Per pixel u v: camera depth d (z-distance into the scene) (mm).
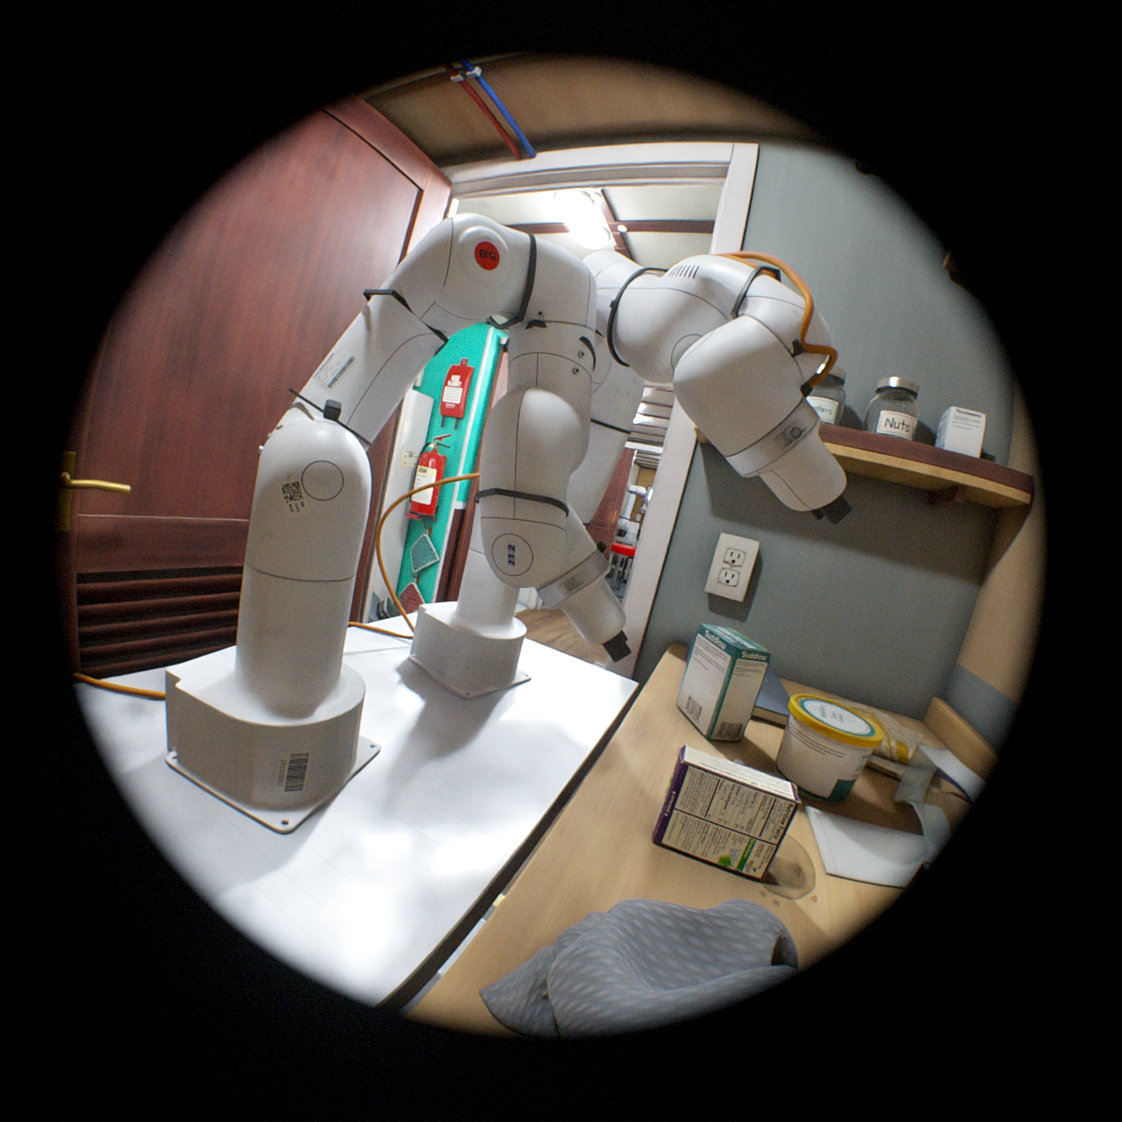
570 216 1215
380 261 957
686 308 351
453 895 258
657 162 843
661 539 862
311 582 288
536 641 3235
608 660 961
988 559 640
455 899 256
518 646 571
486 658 540
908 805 403
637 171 883
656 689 604
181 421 694
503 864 294
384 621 703
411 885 258
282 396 854
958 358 649
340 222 838
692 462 847
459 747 423
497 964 190
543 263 330
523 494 334
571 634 3597
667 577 871
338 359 381
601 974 139
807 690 739
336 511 286
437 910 244
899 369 694
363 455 306
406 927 227
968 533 657
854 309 719
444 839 304
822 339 291
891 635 711
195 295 647
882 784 445
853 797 411
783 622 786
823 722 397
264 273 741
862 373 720
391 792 339
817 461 311
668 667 707
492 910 1053
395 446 1198
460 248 289
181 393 681
